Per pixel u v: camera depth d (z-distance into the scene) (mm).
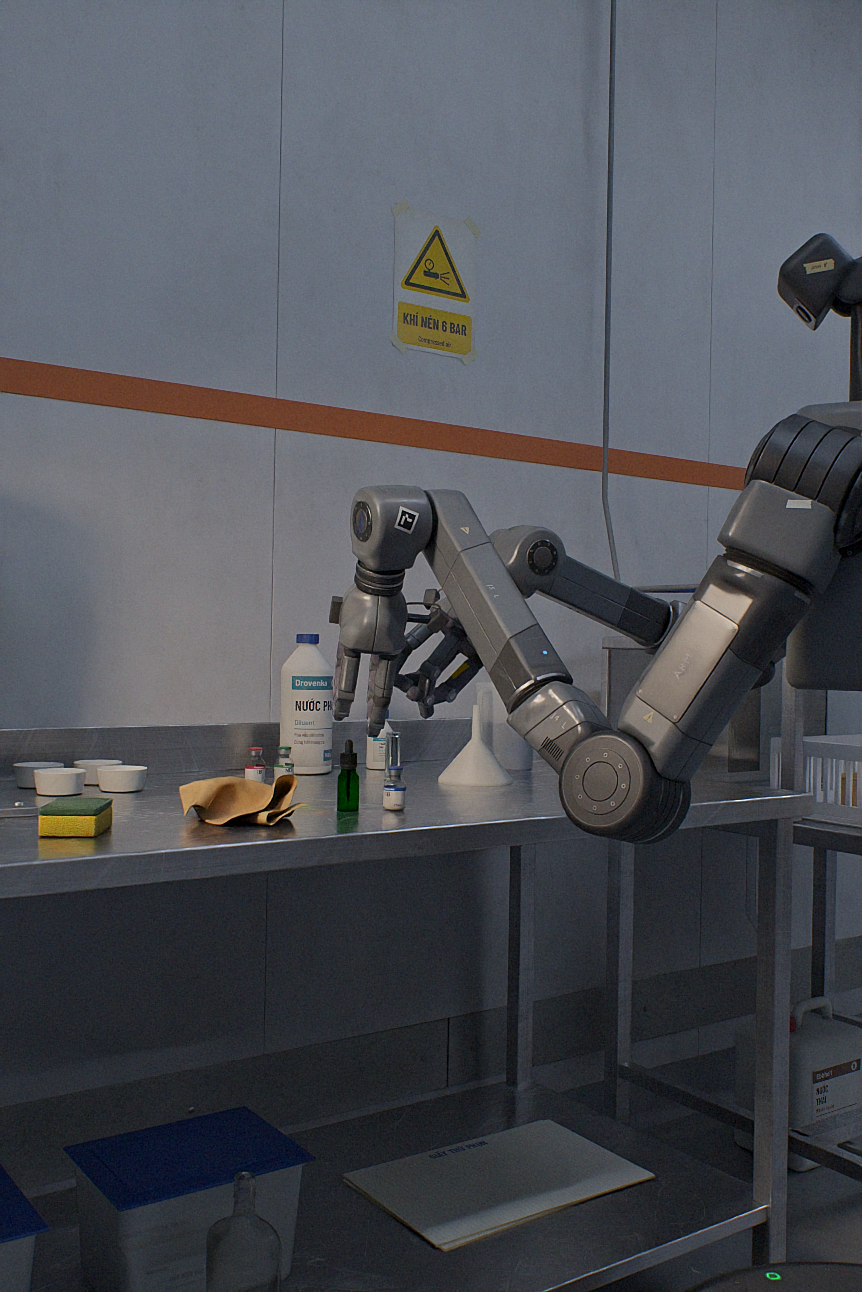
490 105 2464
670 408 2772
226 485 2133
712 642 1146
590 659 2636
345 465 2273
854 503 1107
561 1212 1826
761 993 1876
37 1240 1712
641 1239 1747
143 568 2046
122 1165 1579
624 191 2683
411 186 2354
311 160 2226
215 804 1472
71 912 1980
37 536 1942
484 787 1865
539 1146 2052
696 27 2811
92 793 1706
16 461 1922
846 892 3166
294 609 2213
